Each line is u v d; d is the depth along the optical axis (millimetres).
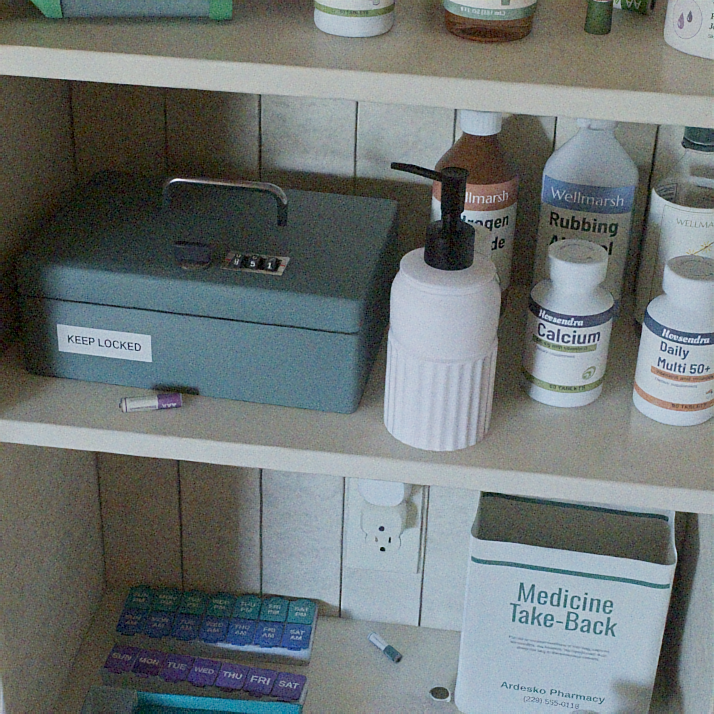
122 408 977
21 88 1040
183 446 960
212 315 969
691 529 1259
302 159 1152
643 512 1255
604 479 931
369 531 1296
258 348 975
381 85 813
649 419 998
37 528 1176
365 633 1372
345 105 1124
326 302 947
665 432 984
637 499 932
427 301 903
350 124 1132
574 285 964
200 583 1393
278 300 953
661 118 801
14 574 1128
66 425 967
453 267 907
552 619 1208
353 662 1335
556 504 1267
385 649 1339
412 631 1376
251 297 956
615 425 990
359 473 951
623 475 936
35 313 995
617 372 1055
